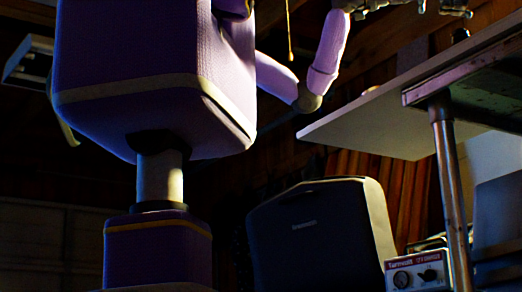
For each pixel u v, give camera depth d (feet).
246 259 18.060
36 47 14.694
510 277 4.608
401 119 5.786
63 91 5.163
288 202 7.396
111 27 5.202
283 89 6.800
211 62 5.144
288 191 7.440
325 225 7.078
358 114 5.652
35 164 20.995
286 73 6.811
